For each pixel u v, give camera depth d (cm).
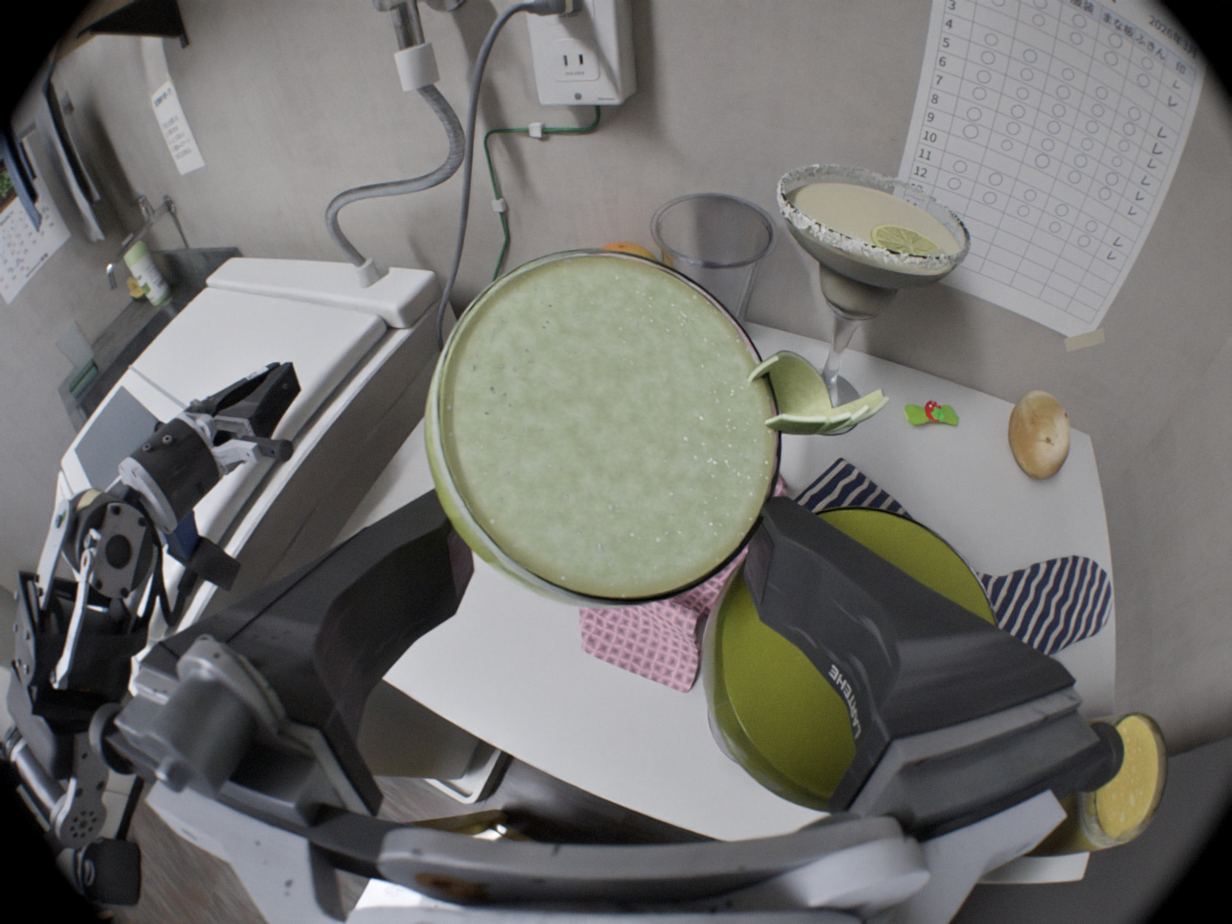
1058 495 30.5
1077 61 14.0
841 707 11.5
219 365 44.2
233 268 59.6
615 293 11.7
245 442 24.2
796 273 38.3
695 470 11.5
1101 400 30.9
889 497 30.8
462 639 28.3
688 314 12.3
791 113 27.8
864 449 34.7
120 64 34.4
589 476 10.5
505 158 39.6
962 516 30.6
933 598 8.1
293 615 7.0
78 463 37.8
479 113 36.3
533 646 27.9
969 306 32.7
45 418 74.6
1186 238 16.5
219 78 37.4
